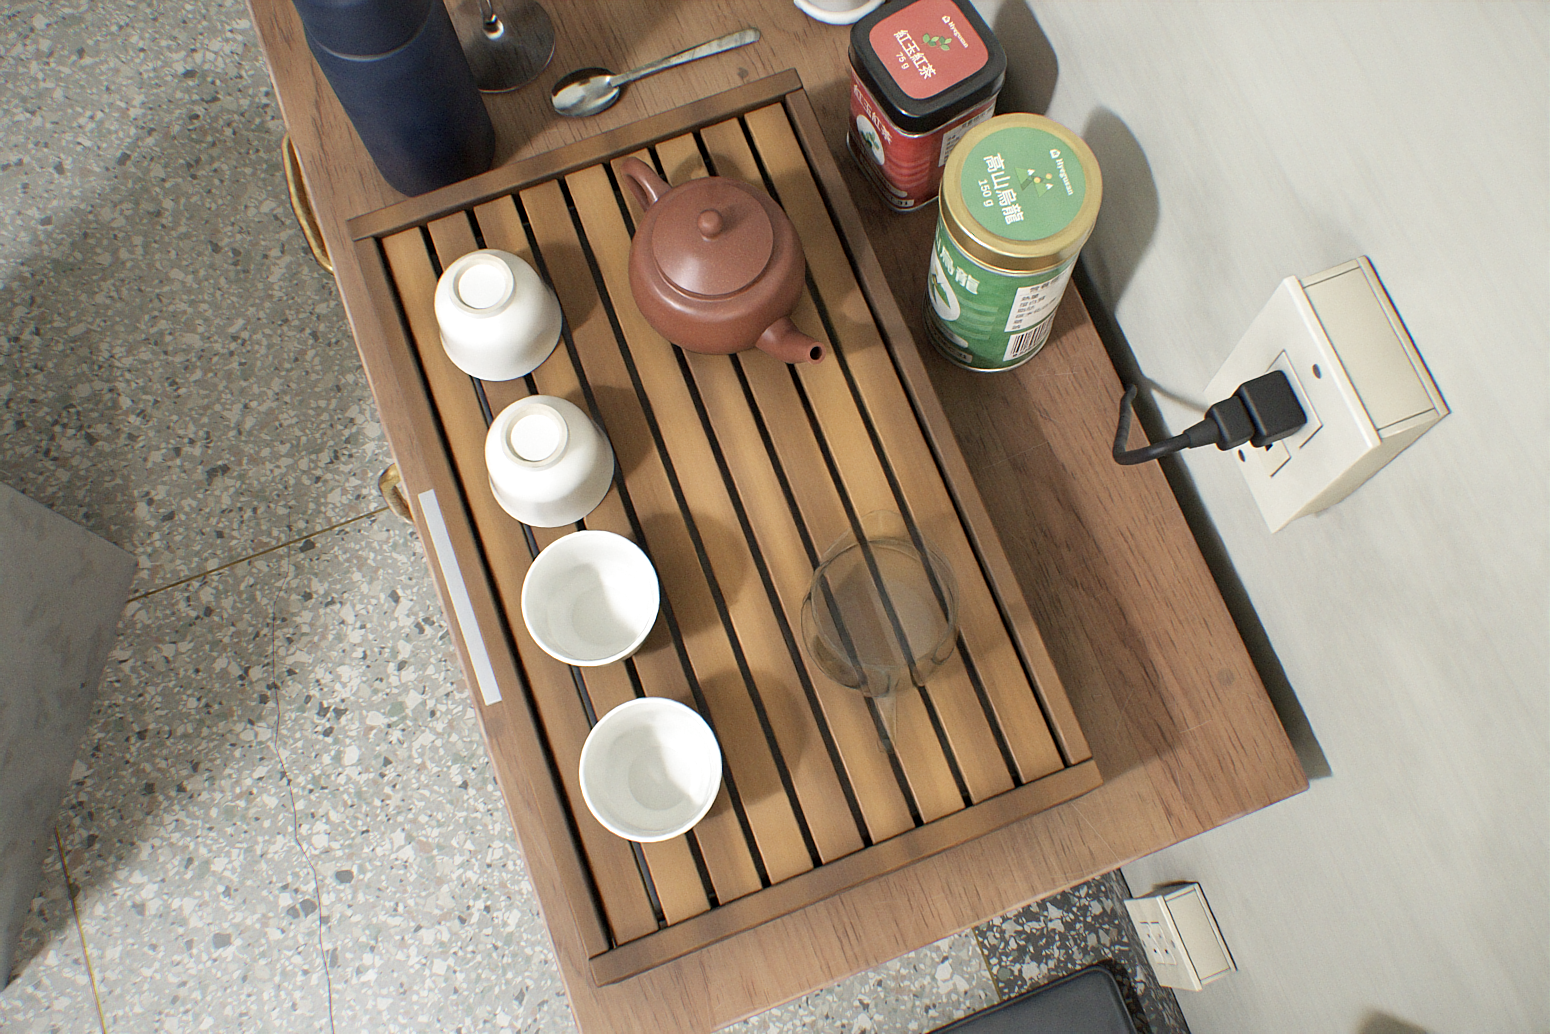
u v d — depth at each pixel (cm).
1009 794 70.7
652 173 74.6
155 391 163.5
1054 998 145.3
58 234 168.8
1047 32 81.6
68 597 145.6
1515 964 66.9
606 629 72.8
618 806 69.7
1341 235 58.9
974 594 74.0
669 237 72.1
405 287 78.7
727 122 81.4
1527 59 44.6
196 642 155.7
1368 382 55.8
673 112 80.9
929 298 81.0
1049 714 72.0
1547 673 55.7
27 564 137.6
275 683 154.5
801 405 76.9
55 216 169.4
